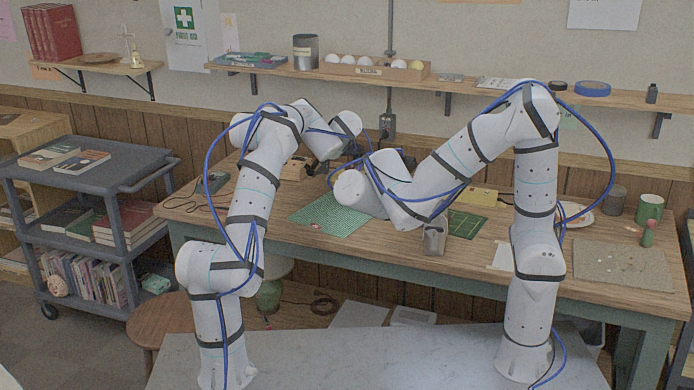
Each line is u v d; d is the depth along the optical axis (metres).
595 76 2.075
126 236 2.688
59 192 3.114
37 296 2.995
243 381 1.643
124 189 2.498
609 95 1.939
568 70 2.099
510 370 1.661
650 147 2.111
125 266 2.661
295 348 1.782
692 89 1.982
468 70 2.228
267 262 2.503
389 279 2.791
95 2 2.716
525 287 1.515
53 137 3.022
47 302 3.038
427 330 1.847
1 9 2.940
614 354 2.396
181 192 2.364
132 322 2.083
